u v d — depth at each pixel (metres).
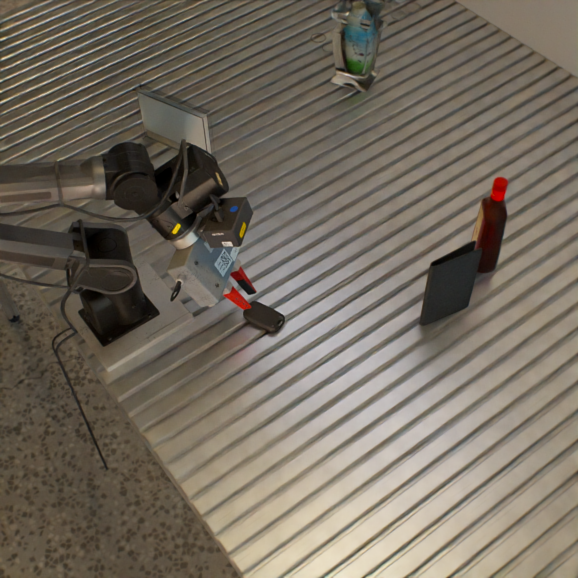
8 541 1.987
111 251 1.145
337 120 1.533
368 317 1.257
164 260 1.357
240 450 1.131
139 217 1.052
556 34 1.566
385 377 1.192
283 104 1.578
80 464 2.103
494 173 1.448
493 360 1.201
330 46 1.669
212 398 1.183
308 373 1.215
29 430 2.169
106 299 1.199
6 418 2.194
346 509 1.073
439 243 1.351
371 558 1.033
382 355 1.215
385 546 1.041
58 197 1.030
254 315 1.253
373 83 1.600
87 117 1.569
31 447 2.138
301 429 1.147
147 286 1.299
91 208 1.423
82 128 1.550
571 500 1.067
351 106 1.555
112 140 1.526
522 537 1.041
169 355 1.231
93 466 2.098
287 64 1.653
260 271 1.321
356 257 1.346
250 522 1.068
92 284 1.144
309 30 1.705
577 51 1.545
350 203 1.409
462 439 1.128
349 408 1.163
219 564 1.931
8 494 2.061
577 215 1.380
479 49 1.642
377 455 1.118
